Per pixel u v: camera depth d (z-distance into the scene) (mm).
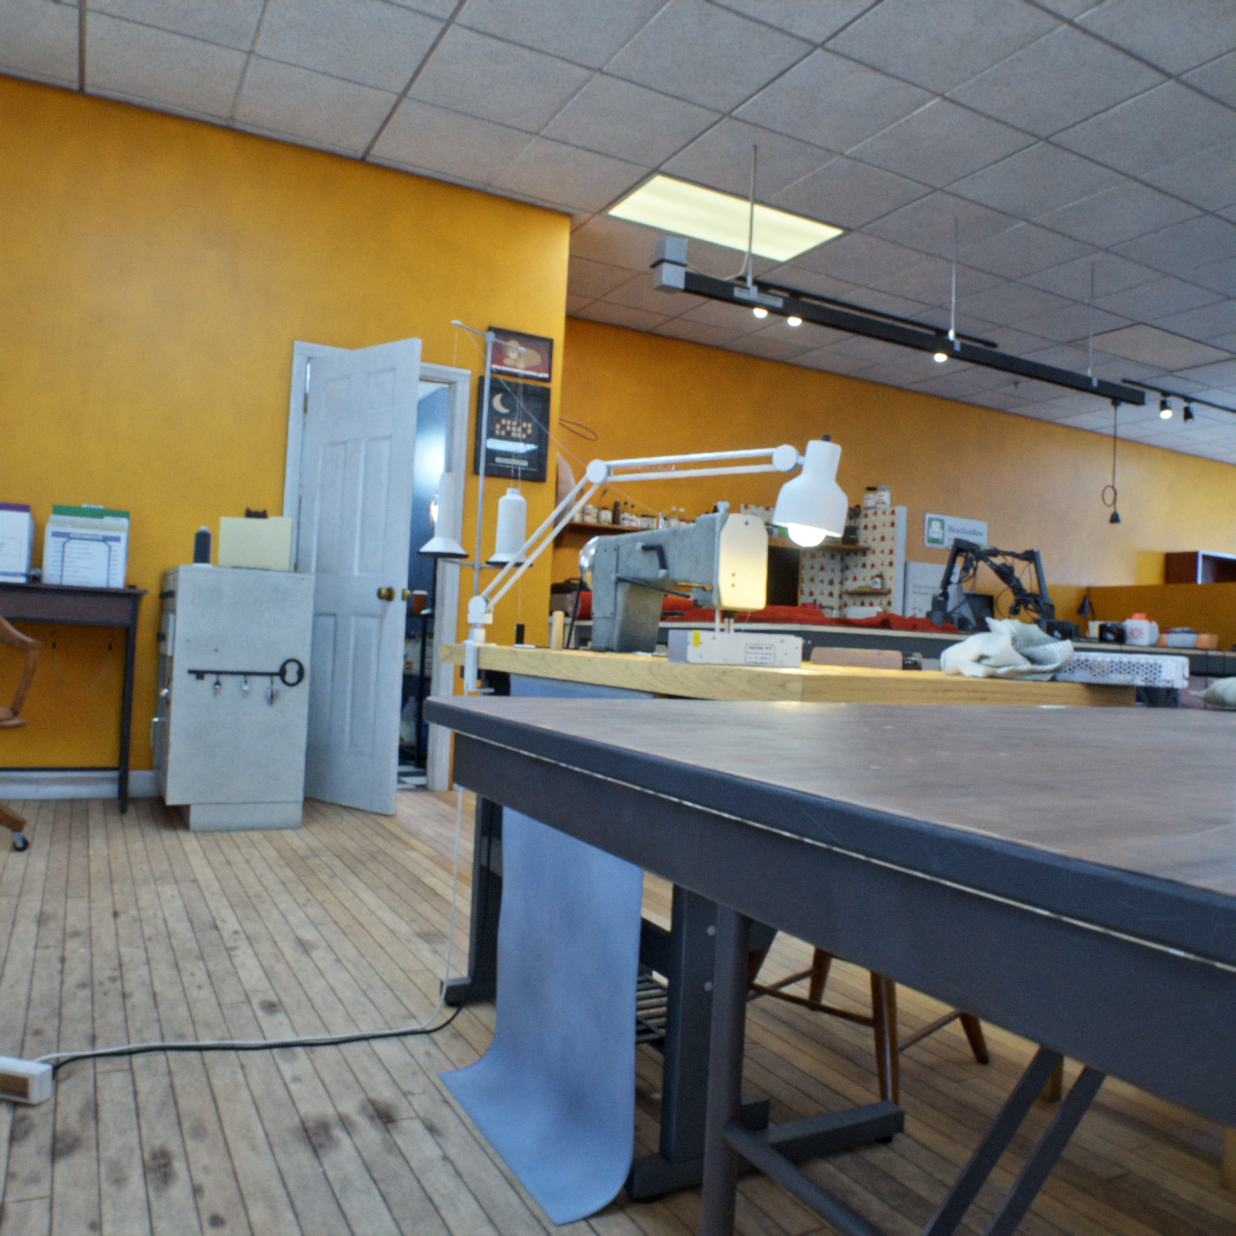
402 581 4257
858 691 1111
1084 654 1285
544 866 1682
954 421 8766
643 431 7311
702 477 7548
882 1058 1695
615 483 7205
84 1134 1488
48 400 4187
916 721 773
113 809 4046
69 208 4214
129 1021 1929
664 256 4216
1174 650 4198
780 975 2431
